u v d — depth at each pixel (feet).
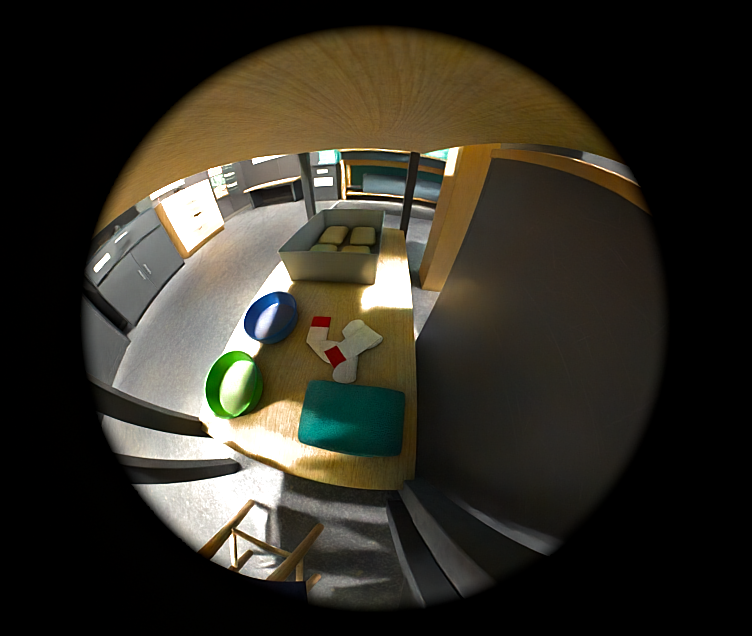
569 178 0.179
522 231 0.482
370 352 1.405
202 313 2.358
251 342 1.362
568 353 0.284
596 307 0.195
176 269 3.322
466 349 0.957
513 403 0.480
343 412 0.969
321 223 2.610
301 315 1.604
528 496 0.205
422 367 1.859
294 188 6.711
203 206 3.755
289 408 1.054
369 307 1.715
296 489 1.056
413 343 1.480
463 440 0.747
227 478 0.901
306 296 1.770
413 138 0.839
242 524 0.551
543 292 0.406
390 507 0.921
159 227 2.042
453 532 0.212
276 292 1.576
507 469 0.365
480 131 0.341
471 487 0.502
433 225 2.366
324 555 0.532
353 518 0.915
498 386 0.600
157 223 1.900
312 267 1.742
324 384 1.072
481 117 0.221
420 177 6.871
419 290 2.986
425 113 0.321
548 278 0.379
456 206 1.691
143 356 1.419
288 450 0.857
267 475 1.087
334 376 1.231
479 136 0.405
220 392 1.012
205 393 0.844
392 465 0.861
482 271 0.829
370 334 1.456
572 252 0.262
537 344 0.422
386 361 1.361
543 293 0.406
